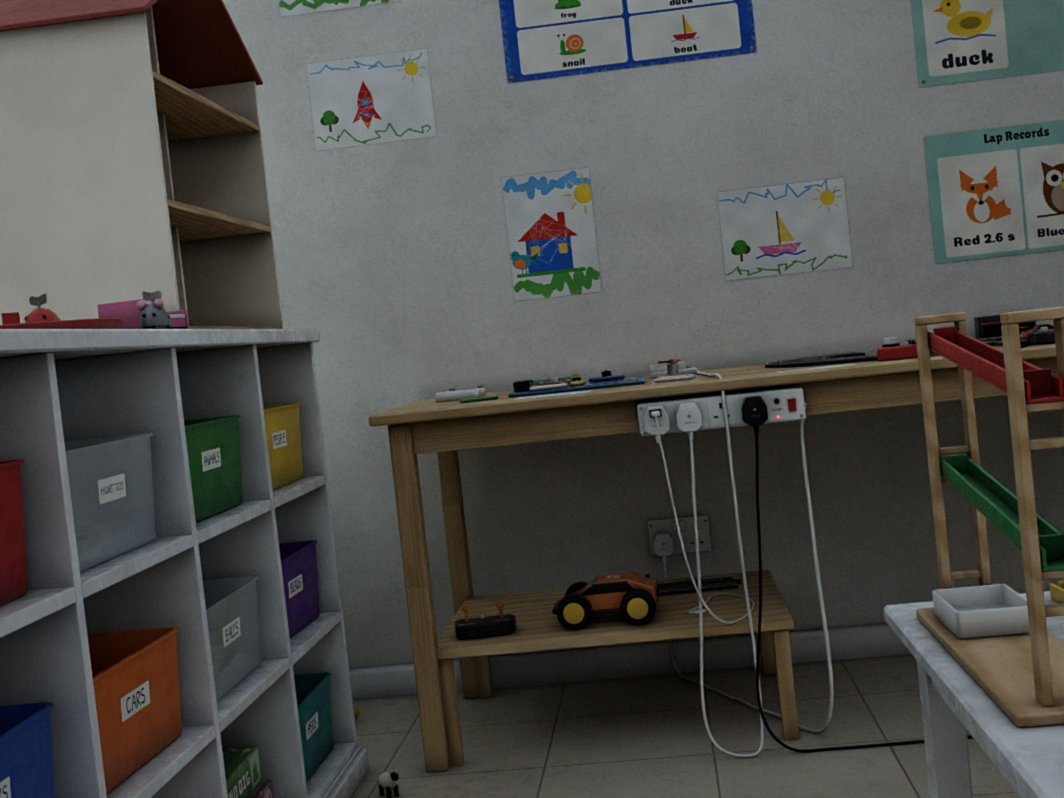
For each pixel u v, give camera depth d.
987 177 3.195
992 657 1.388
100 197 2.142
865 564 3.263
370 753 2.903
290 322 3.357
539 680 3.331
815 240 3.236
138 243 2.140
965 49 3.186
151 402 1.945
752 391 2.642
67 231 2.149
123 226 2.141
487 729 2.990
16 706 1.541
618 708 3.046
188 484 1.952
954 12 3.184
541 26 3.269
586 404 2.636
